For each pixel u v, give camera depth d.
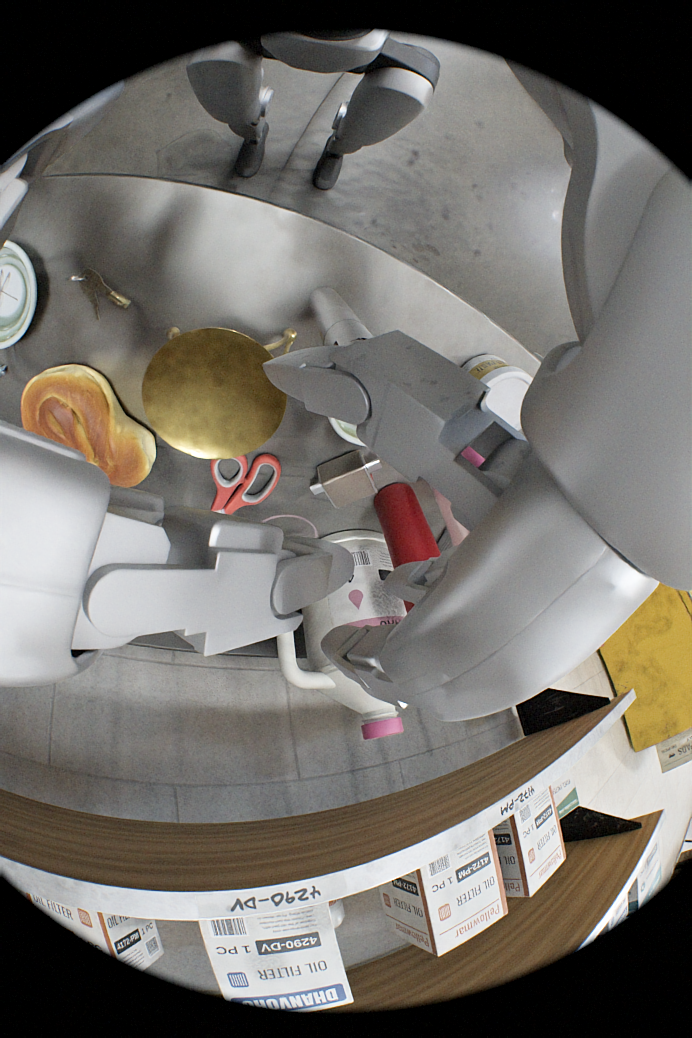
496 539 0.054
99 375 0.213
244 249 0.177
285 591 0.079
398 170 0.606
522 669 0.053
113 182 0.104
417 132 0.490
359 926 0.248
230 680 0.491
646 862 0.178
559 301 0.974
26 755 0.236
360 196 0.675
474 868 0.189
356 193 0.666
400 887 0.193
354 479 0.334
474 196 0.667
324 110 0.421
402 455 0.080
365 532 0.448
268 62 0.240
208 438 0.229
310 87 0.344
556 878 0.270
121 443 0.241
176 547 0.065
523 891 0.168
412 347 0.080
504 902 0.155
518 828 0.228
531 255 0.828
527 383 0.246
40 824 0.126
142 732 0.366
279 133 0.472
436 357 0.079
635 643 0.914
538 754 0.366
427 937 0.129
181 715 0.415
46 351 0.184
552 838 0.226
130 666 0.423
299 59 0.094
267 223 0.165
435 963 0.148
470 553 0.061
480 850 0.206
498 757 0.488
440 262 0.870
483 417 0.077
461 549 0.067
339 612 0.375
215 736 0.417
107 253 0.146
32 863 0.056
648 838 0.208
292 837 0.246
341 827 0.273
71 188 0.092
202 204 0.142
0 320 0.135
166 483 0.332
